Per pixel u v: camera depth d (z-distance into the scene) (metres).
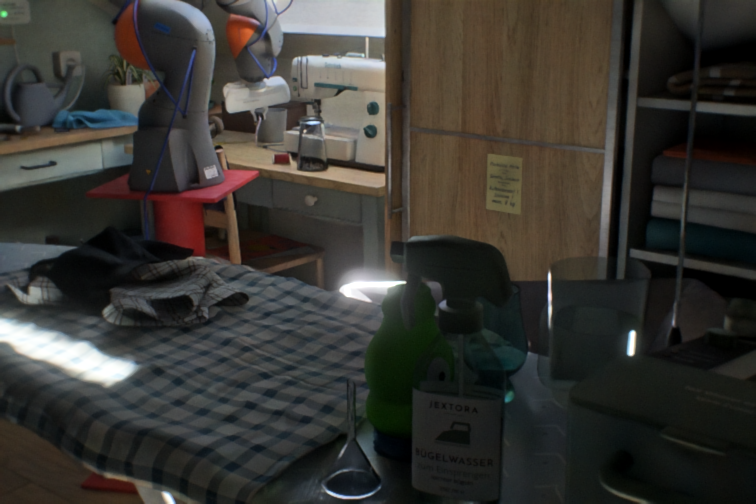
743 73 2.023
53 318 1.214
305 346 1.129
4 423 2.957
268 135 3.202
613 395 0.643
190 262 1.307
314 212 2.775
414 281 0.761
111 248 1.370
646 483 0.585
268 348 1.118
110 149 3.233
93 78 3.523
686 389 0.652
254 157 2.971
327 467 0.863
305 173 2.738
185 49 2.358
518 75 2.269
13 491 2.573
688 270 2.558
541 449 0.893
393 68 2.439
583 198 2.234
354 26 3.093
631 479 0.589
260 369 1.059
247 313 1.237
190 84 2.373
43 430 0.975
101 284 1.279
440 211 2.491
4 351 1.108
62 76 3.374
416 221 2.546
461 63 2.358
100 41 3.520
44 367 1.066
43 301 1.249
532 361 1.091
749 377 0.725
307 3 3.240
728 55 2.302
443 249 0.740
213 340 1.143
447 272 0.744
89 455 0.924
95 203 3.619
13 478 2.638
